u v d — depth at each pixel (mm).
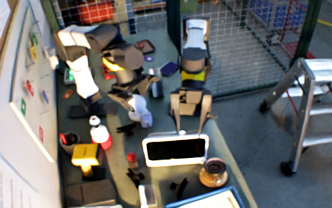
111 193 946
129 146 1166
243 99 2487
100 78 1450
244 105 2440
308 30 2088
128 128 1199
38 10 1344
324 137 1826
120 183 1054
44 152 937
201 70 786
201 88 741
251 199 977
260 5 3037
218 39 3097
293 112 2355
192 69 774
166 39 1645
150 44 1607
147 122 1174
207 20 1000
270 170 2005
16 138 732
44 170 897
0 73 678
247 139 2204
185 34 1060
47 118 1069
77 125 1253
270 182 1939
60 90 1409
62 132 1230
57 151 1139
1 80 717
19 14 999
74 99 1361
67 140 1134
